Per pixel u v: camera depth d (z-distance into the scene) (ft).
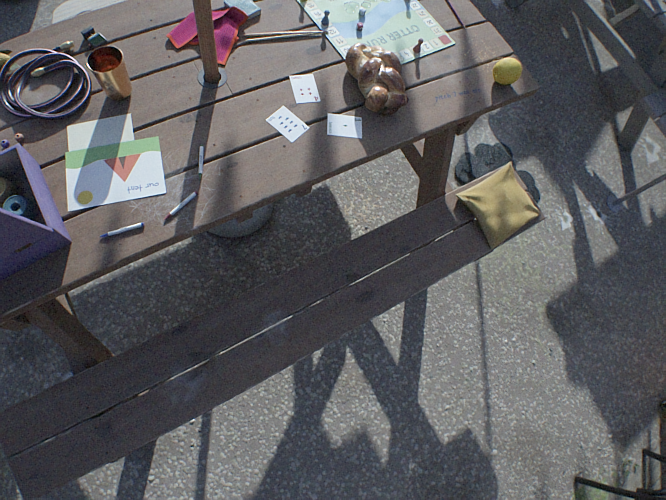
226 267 5.077
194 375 3.294
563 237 6.191
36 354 4.324
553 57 7.602
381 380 4.972
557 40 7.824
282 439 4.548
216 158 2.934
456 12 3.872
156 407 3.157
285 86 3.211
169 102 2.976
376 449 4.695
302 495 4.386
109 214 2.621
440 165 4.132
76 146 2.726
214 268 5.045
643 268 6.322
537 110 6.995
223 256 5.115
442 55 3.653
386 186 5.891
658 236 6.623
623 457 5.190
